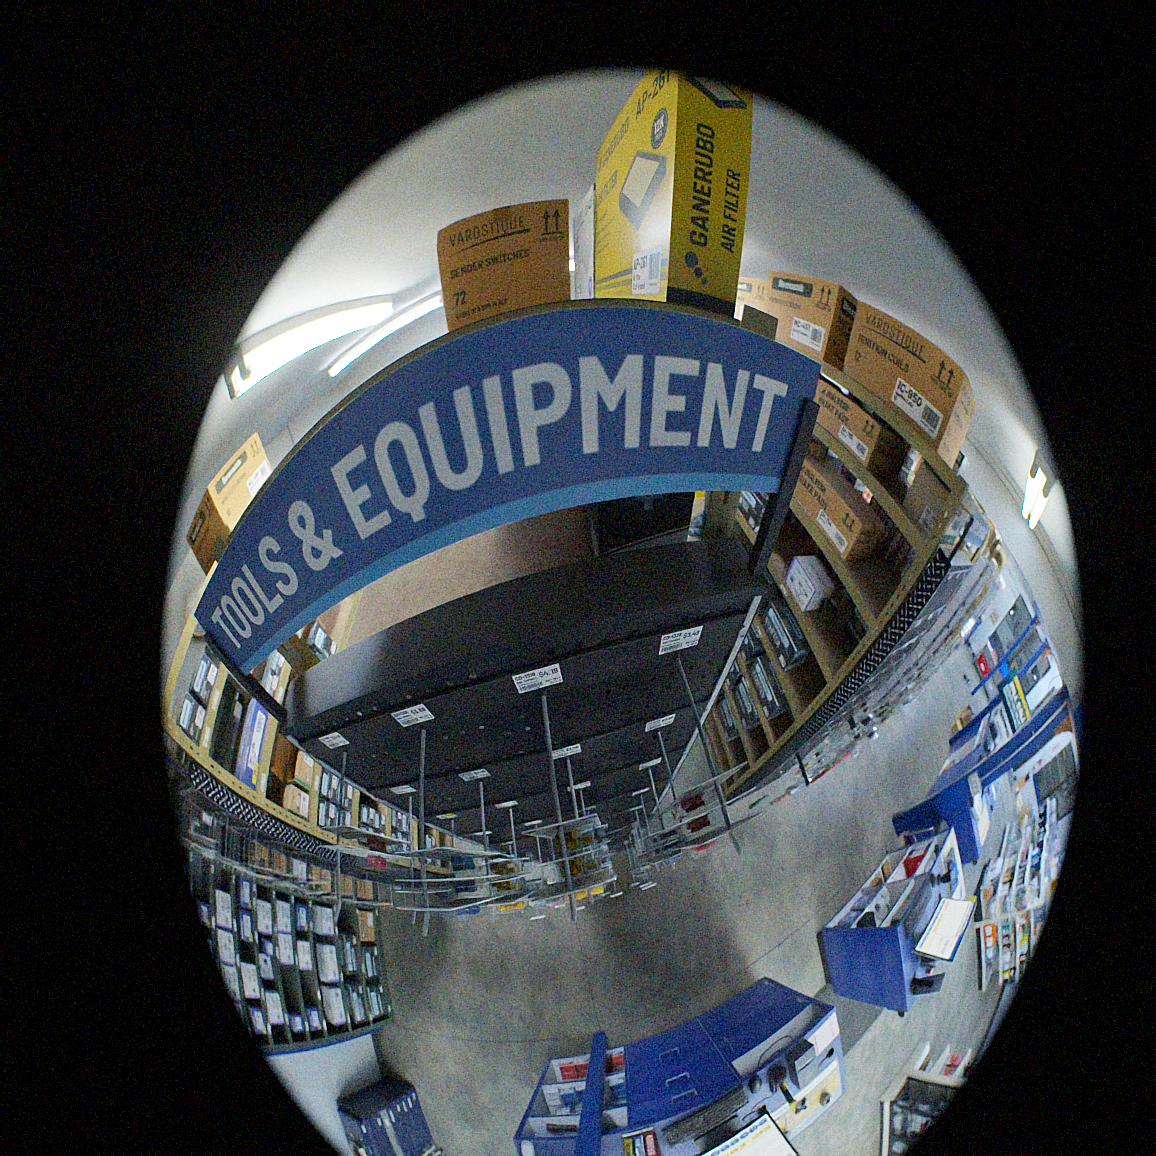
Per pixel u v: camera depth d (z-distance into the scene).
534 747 0.355
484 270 0.340
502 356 0.091
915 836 1.754
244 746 0.330
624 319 0.093
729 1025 1.162
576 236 0.311
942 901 0.747
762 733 1.907
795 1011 0.944
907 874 1.388
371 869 0.968
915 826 1.693
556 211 0.283
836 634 1.126
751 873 2.001
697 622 0.263
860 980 1.068
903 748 2.422
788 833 2.130
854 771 2.346
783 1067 0.647
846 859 1.954
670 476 0.165
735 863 2.048
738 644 0.312
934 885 0.883
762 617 1.510
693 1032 1.250
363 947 1.219
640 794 0.695
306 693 0.179
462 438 0.111
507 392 0.104
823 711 1.098
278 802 0.601
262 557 0.070
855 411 0.597
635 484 0.164
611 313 0.090
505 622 0.220
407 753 0.278
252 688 0.110
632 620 0.233
